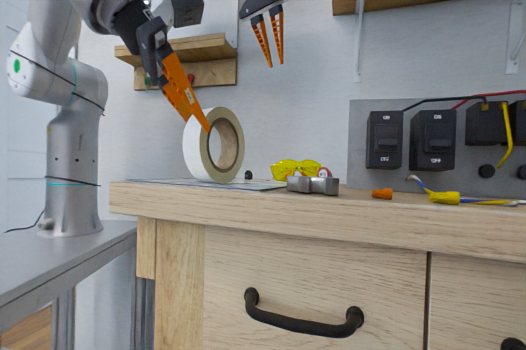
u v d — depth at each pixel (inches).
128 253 40.26
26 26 25.43
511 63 25.73
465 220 9.06
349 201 10.21
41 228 26.86
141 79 38.30
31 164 68.38
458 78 27.13
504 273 9.79
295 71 32.20
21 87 25.43
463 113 17.10
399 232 9.68
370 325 11.20
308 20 31.65
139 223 15.65
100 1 11.60
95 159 30.79
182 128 37.09
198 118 12.77
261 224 11.28
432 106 17.64
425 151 15.41
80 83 28.73
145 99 38.94
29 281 17.72
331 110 30.99
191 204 12.30
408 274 10.73
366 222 10.02
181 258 14.80
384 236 9.83
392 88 28.99
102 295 41.91
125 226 34.27
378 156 16.44
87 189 29.75
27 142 67.81
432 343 10.51
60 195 28.16
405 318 10.79
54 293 20.11
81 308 43.27
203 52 32.78
